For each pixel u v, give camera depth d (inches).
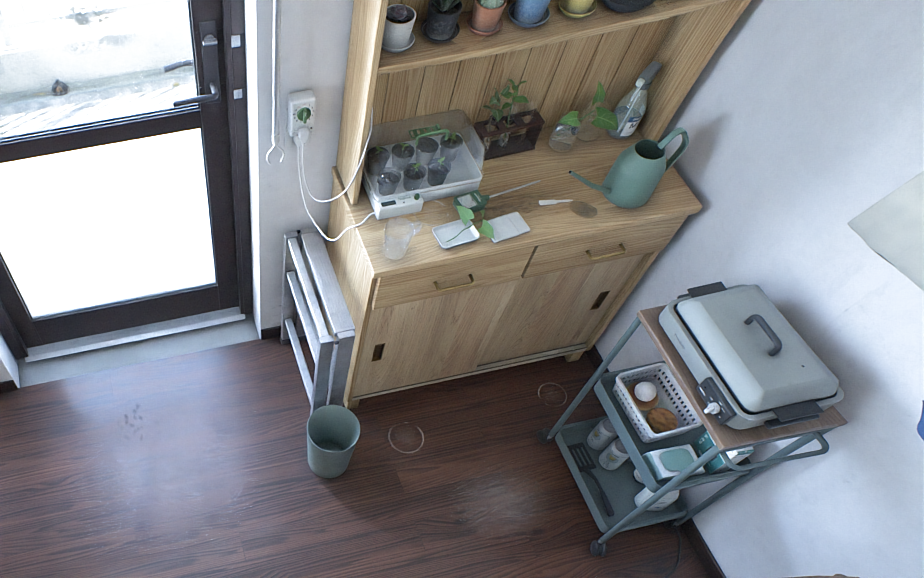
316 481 96.42
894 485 66.08
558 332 96.98
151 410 102.26
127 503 95.55
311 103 71.13
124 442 99.91
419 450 98.29
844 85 63.72
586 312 94.01
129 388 104.10
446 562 90.79
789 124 67.76
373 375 93.98
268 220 86.48
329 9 65.07
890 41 61.23
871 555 69.55
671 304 69.80
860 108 62.89
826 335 67.95
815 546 74.25
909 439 64.14
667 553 90.75
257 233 89.23
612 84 79.43
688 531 91.10
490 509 94.03
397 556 91.28
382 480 96.29
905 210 58.88
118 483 96.96
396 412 101.20
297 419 101.02
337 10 65.33
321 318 81.50
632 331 74.86
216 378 104.59
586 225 75.64
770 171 69.99
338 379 87.69
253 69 70.12
